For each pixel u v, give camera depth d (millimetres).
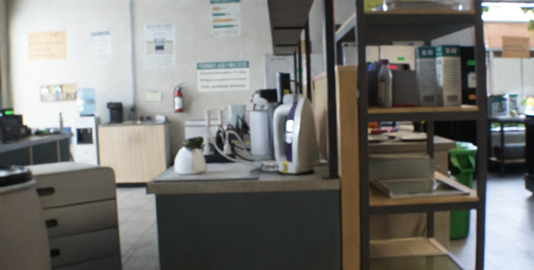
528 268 3795
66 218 2668
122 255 4582
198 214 2041
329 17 2008
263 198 2036
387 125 4556
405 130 4082
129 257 4522
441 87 2166
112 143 8075
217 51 8460
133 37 8452
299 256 2049
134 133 8064
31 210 1907
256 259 2050
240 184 2033
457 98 2155
